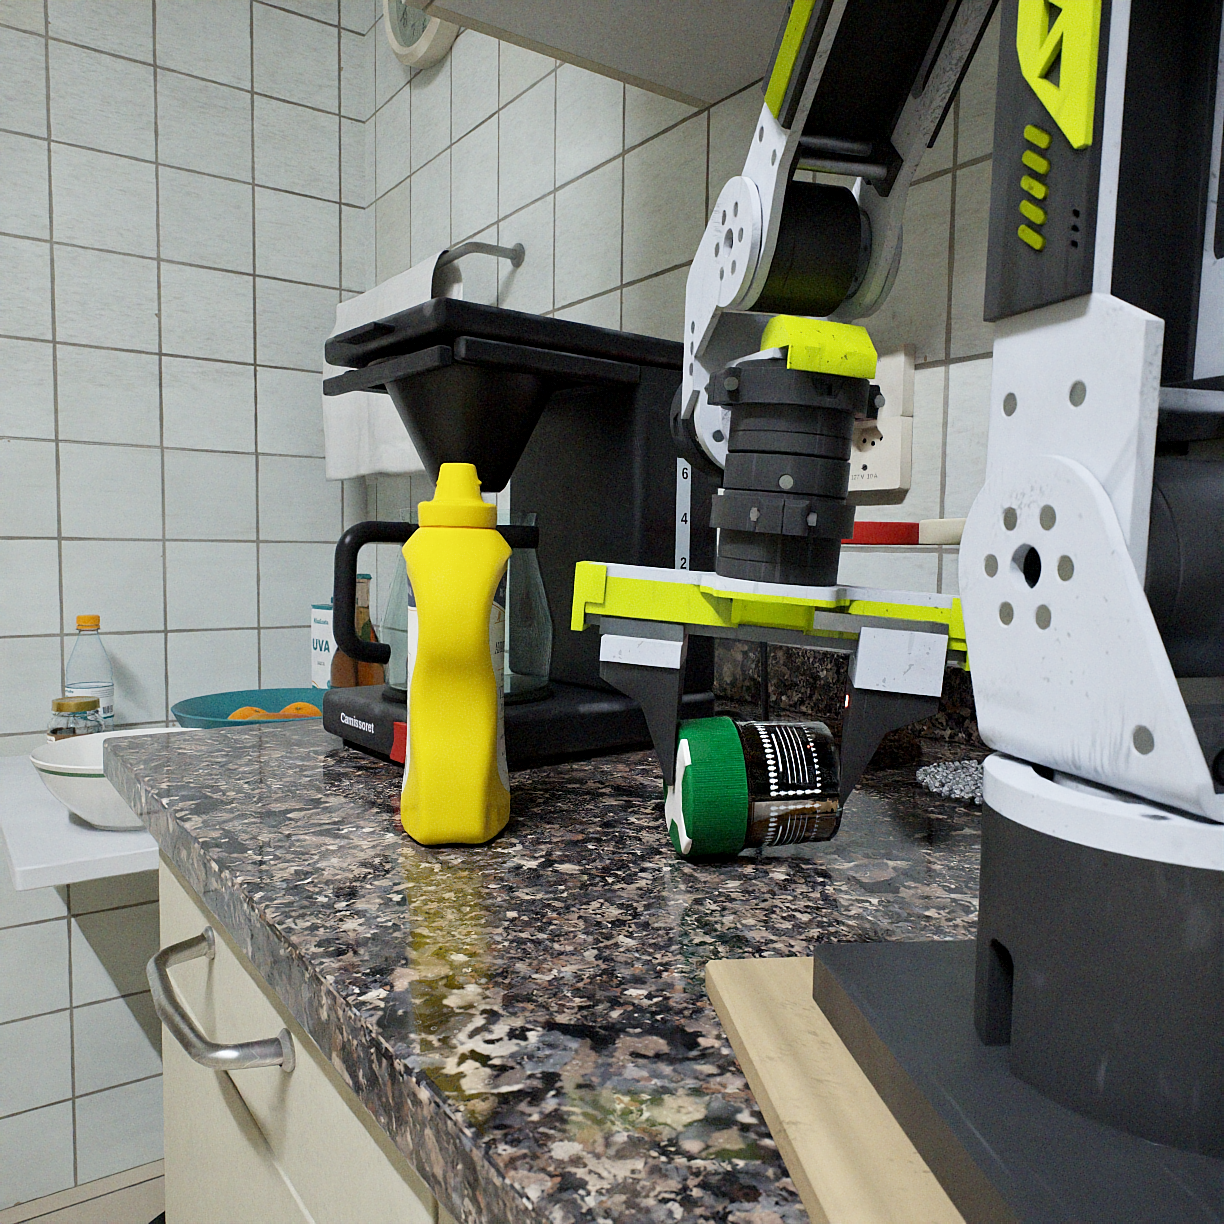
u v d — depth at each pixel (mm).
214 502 1656
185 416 1625
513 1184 233
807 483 428
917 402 811
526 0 817
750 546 437
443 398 659
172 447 1616
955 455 783
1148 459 220
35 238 1488
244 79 1643
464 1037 300
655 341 703
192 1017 678
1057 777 245
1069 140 231
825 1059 267
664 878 447
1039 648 242
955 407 782
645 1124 256
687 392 487
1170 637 231
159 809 569
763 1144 248
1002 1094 224
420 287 1370
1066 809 217
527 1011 317
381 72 1697
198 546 1646
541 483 794
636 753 716
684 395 492
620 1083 276
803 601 431
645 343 696
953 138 776
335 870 451
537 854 479
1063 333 240
